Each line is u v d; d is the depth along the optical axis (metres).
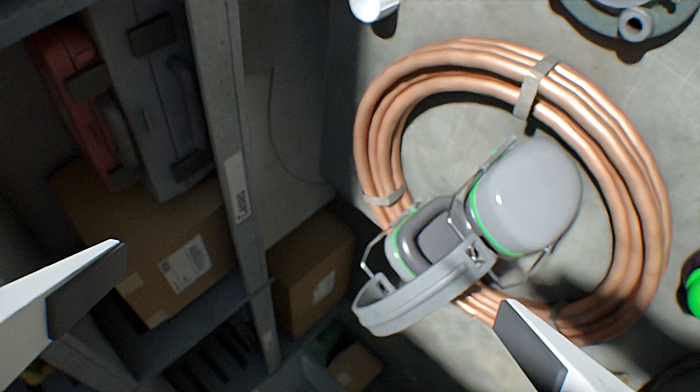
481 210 0.355
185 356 1.506
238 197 0.649
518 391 1.172
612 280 0.385
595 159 0.335
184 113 0.567
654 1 0.239
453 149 0.493
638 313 0.364
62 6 0.286
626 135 0.309
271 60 0.720
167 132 0.562
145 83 0.487
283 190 1.041
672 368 0.403
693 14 0.241
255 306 0.979
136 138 0.534
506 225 0.340
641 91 0.300
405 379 1.778
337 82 0.575
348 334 1.960
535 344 0.085
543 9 0.322
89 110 0.472
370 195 0.593
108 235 0.656
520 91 0.332
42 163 0.743
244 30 0.631
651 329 0.414
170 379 1.452
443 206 0.516
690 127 0.284
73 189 0.693
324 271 1.313
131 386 0.764
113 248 0.093
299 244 1.280
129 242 0.655
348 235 1.309
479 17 0.370
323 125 0.659
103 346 0.715
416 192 0.589
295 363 2.230
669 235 0.333
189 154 0.618
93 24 0.396
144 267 0.655
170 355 0.825
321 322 1.636
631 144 0.308
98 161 0.540
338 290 1.545
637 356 0.449
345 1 0.476
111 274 0.090
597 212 0.394
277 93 0.791
